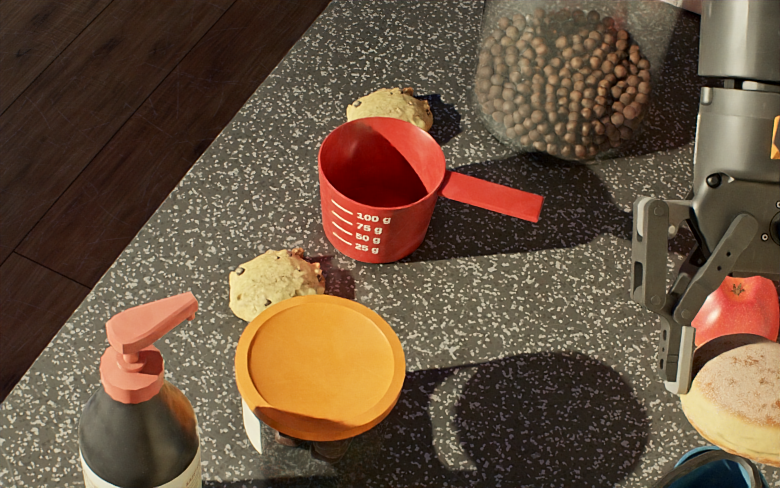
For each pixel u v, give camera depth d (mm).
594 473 996
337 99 1188
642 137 1201
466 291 1080
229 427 985
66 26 2522
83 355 1007
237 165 1131
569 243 1120
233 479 961
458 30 1256
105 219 2262
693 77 1255
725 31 757
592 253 1117
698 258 806
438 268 1091
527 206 1046
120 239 2241
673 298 786
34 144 2342
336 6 1258
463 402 1020
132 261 1062
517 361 1046
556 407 1026
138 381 778
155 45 2514
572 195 1151
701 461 857
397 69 1217
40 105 2397
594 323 1075
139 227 2260
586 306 1084
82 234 2239
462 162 1160
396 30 1247
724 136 765
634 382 1047
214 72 2488
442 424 1006
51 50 2481
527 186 1152
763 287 1064
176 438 817
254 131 1156
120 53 2493
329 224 1073
